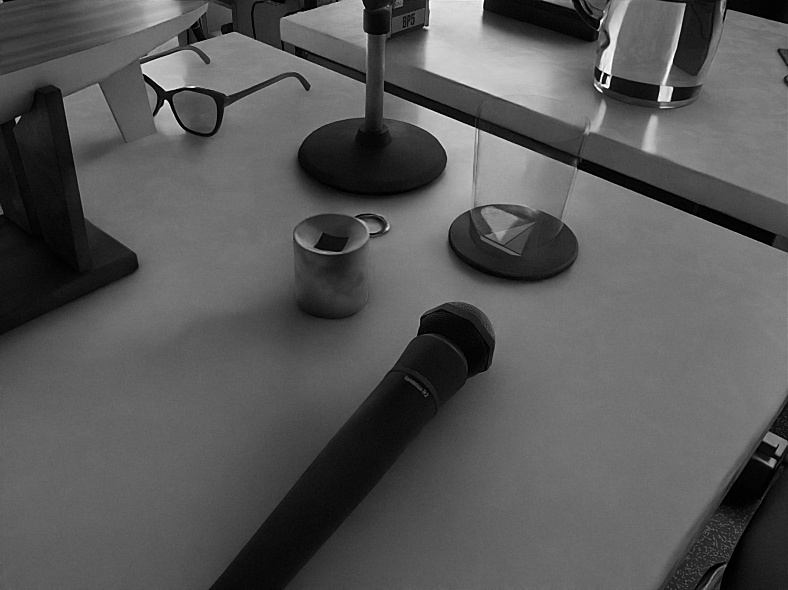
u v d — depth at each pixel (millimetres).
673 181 690
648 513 384
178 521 369
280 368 455
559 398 445
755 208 651
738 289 537
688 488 397
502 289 526
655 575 357
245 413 426
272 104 745
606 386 455
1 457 395
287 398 436
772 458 1308
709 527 1287
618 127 736
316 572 351
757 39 964
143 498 379
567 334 491
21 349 459
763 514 650
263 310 497
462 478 397
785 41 963
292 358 463
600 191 637
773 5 1232
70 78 434
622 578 355
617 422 432
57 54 423
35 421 415
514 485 394
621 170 720
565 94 794
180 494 382
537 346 480
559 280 536
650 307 516
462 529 372
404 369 406
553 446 416
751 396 453
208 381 444
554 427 427
